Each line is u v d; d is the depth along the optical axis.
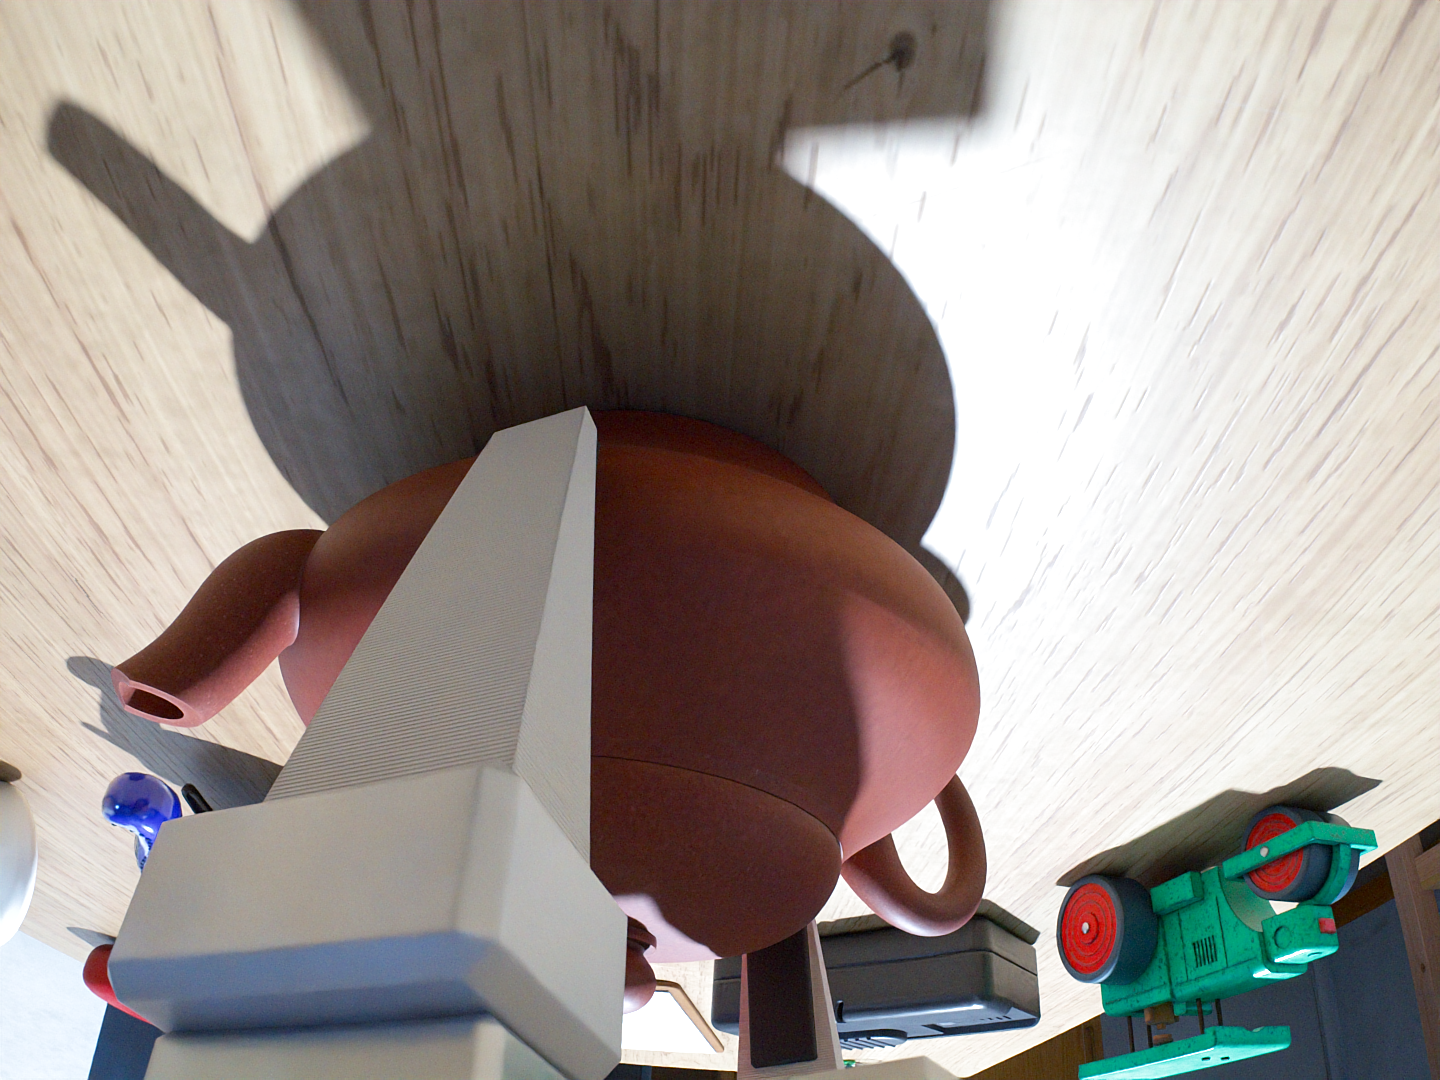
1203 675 0.186
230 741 0.242
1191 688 0.191
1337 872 0.223
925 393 0.129
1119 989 0.279
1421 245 0.102
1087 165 0.100
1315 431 0.129
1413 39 0.082
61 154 0.102
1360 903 2.694
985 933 0.320
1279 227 0.103
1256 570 0.157
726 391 0.131
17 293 0.120
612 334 0.124
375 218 0.110
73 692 0.227
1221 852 0.272
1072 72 0.091
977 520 0.151
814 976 0.145
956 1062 0.646
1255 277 0.109
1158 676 0.187
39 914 0.503
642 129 0.100
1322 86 0.088
